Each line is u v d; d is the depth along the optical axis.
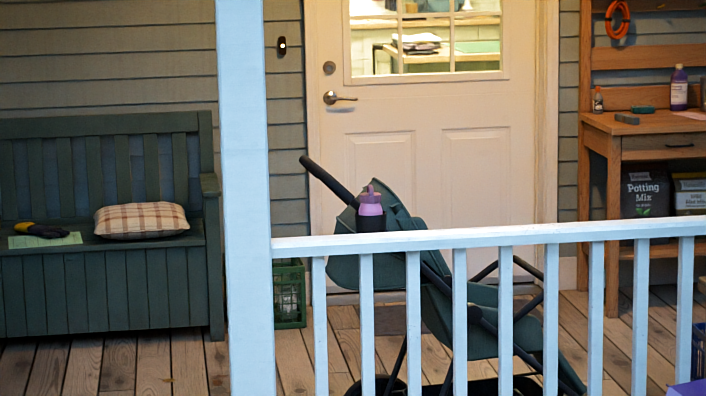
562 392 4.771
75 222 6.237
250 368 3.834
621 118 6.142
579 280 6.622
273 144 6.348
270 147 6.347
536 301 4.260
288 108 6.328
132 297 5.923
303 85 6.315
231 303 3.790
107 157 6.265
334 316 6.332
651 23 6.478
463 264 3.903
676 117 6.257
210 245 5.912
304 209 6.431
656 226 3.941
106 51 6.162
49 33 6.121
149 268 5.908
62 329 5.909
